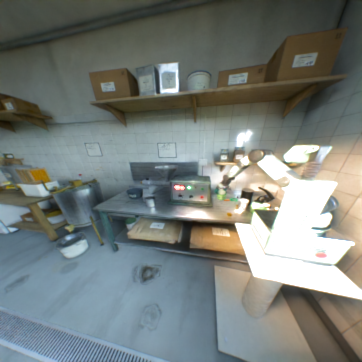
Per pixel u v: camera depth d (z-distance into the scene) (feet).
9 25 3.293
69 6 2.880
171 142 4.266
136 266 3.862
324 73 2.322
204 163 4.203
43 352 2.230
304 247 1.482
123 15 3.056
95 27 3.306
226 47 3.032
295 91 2.720
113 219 6.526
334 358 2.125
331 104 2.629
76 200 3.956
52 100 4.430
